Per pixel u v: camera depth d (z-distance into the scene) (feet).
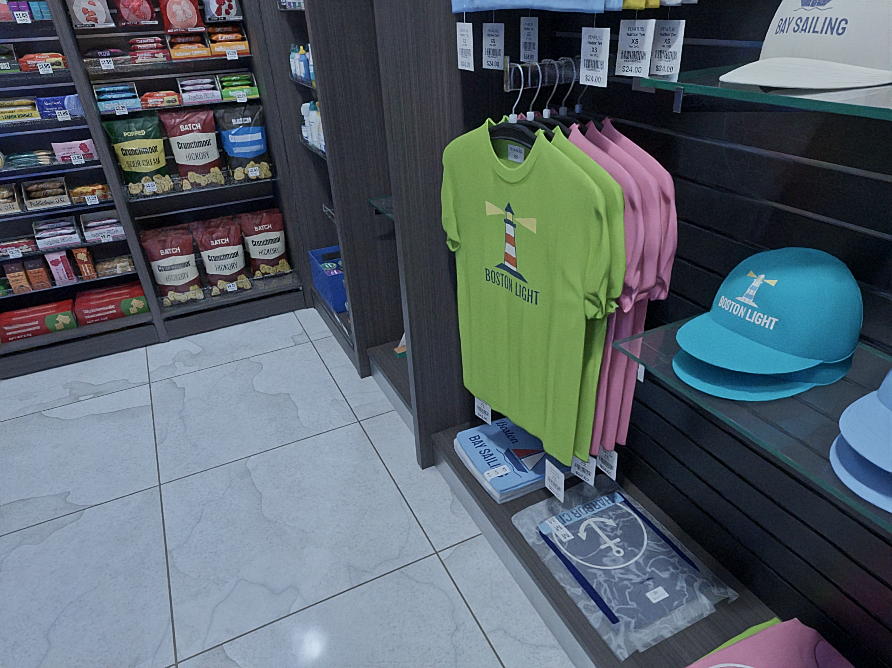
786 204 3.187
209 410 6.964
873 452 2.065
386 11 3.990
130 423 6.823
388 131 4.404
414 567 4.934
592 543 4.485
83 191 7.630
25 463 6.316
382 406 6.869
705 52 3.399
